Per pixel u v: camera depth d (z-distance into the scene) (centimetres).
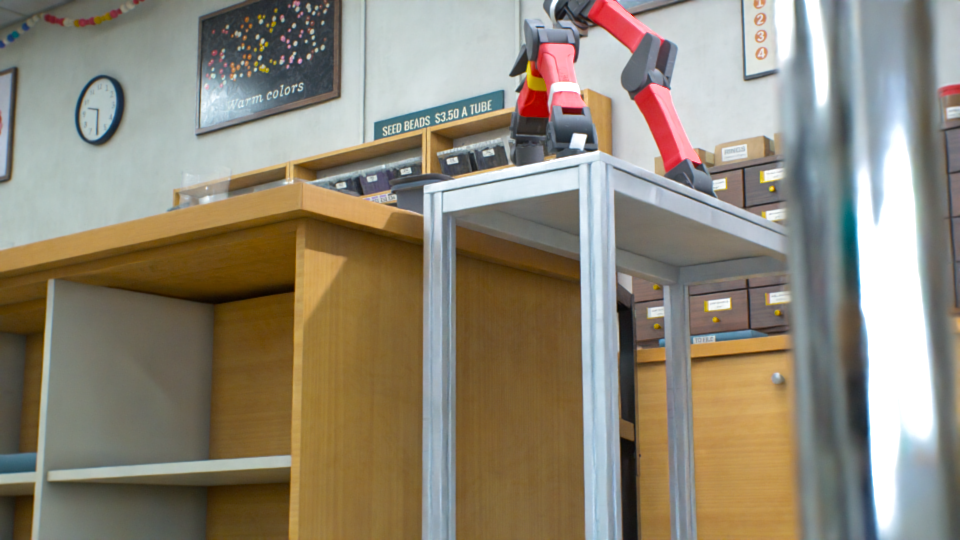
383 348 237.9
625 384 409.3
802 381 27.8
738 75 464.4
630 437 394.4
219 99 630.5
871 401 26.7
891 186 27.4
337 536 224.1
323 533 221.8
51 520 261.7
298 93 597.8
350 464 228.4
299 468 219.5
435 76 551.1
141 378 281.2
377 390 235.5
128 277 278.2
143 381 281.5
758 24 460.9
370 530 230.2
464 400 253.1
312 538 219.8
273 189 224.8
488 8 538.7
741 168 433.7
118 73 684.1
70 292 270.7
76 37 710.8
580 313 285.6
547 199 225.8
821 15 28.4
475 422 254.8
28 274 273.8
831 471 26.8
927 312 27.1
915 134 27.7
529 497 264.7
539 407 270.7
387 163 558.4
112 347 276.7
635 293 449.6
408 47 562.7
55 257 259.7
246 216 228.0
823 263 27.6
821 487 27.0
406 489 238.2
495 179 229.1
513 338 266.8
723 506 390.6
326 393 226.0
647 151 482.7
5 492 312.3
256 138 613.2
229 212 230.8
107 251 253.6
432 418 230.4
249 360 288.6
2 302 306.0
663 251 284.9
